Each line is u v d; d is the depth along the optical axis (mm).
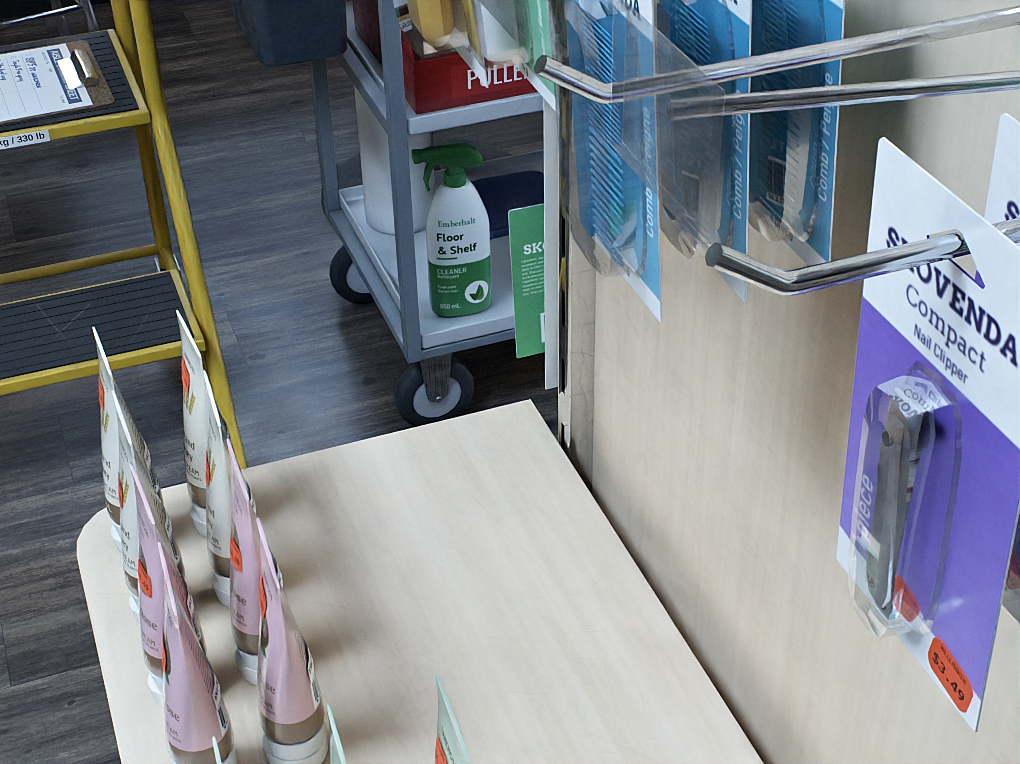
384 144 2388
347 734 791
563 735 788
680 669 822
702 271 754
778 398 706
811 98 310
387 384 2467
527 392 2443
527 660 829
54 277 2737
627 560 890
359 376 2485
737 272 328
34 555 2162
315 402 2432
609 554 894
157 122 2143
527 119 3190
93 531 918
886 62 559
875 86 315
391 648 838
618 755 777
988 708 594
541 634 844
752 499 760
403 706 805
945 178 540
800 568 725
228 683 820
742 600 801
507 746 783
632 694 809
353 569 888
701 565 845
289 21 1987
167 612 699
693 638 883
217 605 867
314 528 917
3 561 2154
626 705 803
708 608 850
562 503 931
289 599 870
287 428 2381
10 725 1917
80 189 2988
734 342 738
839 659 708
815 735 753
